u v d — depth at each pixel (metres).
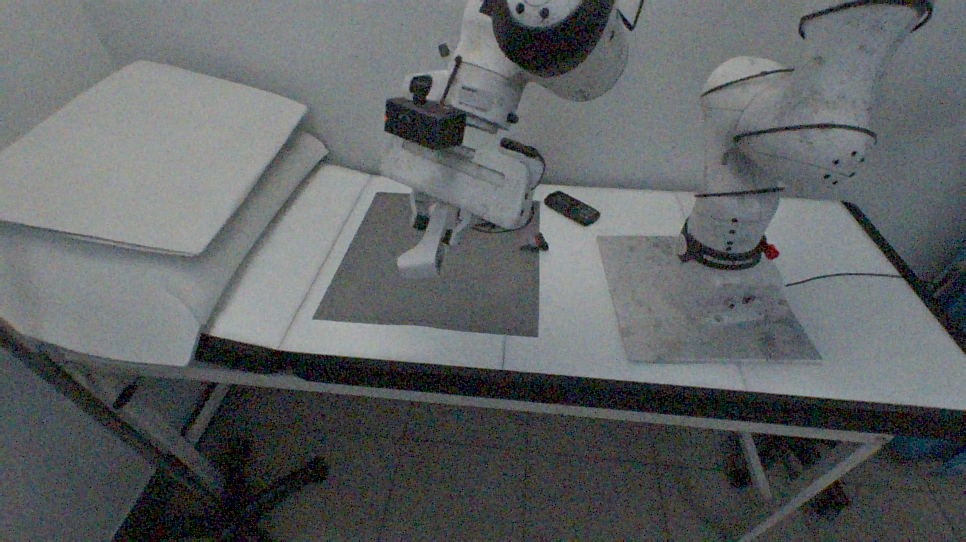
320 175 1.083
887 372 0.708
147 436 1.196
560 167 1.094
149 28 0.963
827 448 1.386
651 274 0.854
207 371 0.827
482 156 0.486
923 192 1.041
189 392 1.340
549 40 0.348
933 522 1.235
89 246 0.667
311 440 1.410
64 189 0.680
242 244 0.797
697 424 0.778
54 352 0.907
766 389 0.686
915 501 1.274
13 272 0.655
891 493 1.290
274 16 0.920
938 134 0.947
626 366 0.717
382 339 0.758
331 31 0.929
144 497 1.191
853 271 0.874
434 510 1.261
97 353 0.671
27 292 0.656
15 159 0.703
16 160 0.702
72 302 0.661
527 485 1.309
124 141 0.786
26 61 0.850
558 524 1.234
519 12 0.345
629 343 0.736
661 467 1.346
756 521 1.073
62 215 0.652
